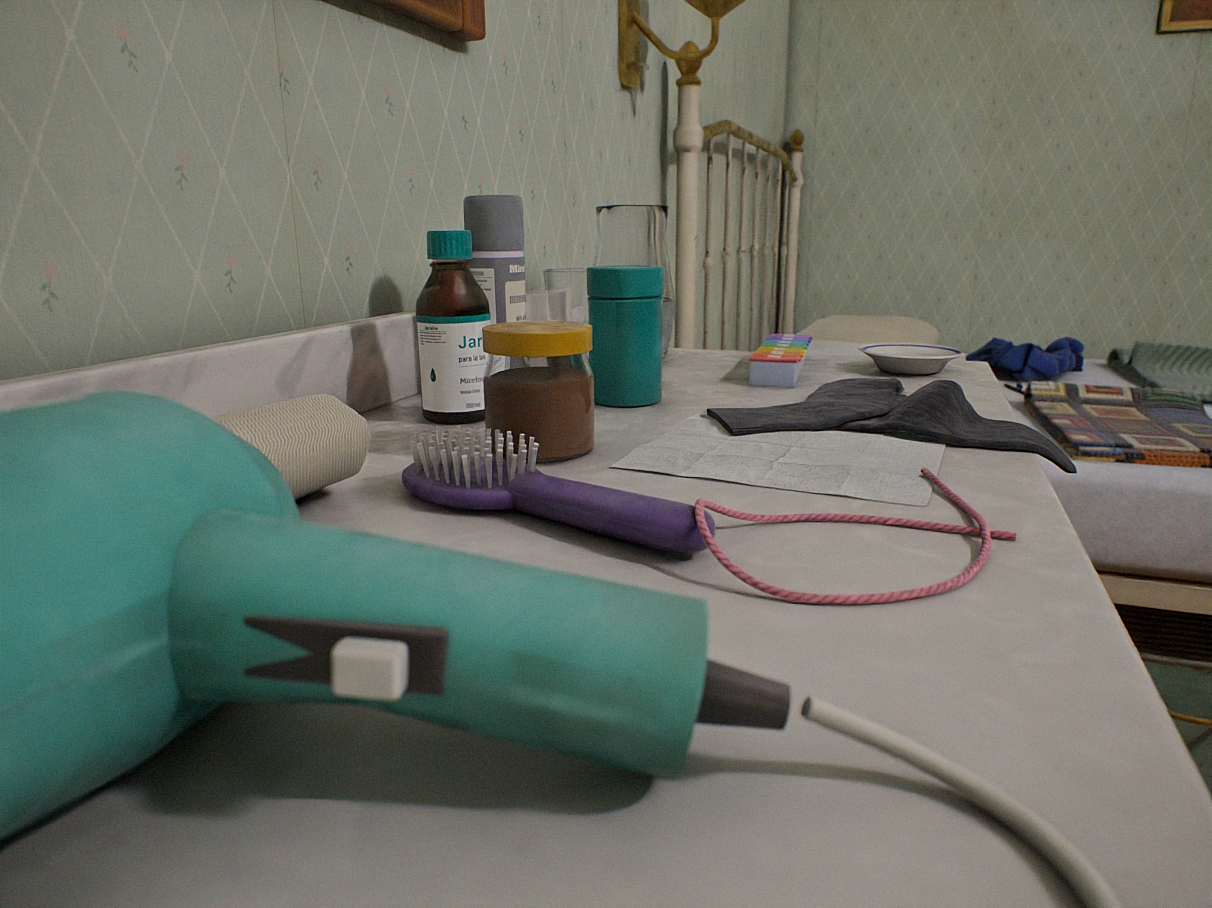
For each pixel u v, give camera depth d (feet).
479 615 0.634
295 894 0.581
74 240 1.495
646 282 2.080
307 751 0.743
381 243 2.369
